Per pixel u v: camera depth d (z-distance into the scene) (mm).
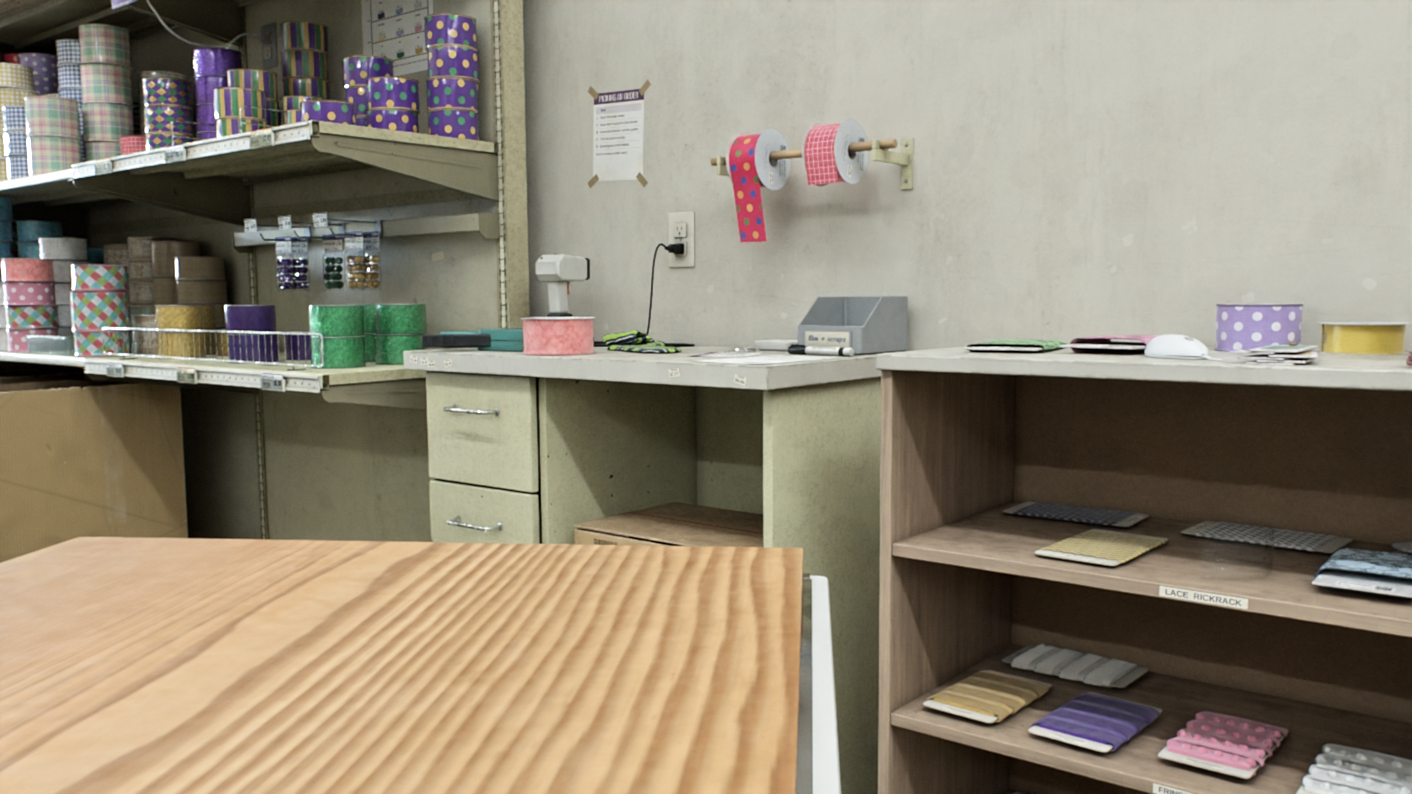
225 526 3403
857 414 1897
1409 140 1539
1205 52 1693
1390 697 1596
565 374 1925
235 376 2384
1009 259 1914
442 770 479
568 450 2071
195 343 2811
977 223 1945
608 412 2147
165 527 3094
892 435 1596
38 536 2844
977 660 1854
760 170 2058
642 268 2441
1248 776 1381
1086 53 1805
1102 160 1802
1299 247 1634
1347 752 1430
